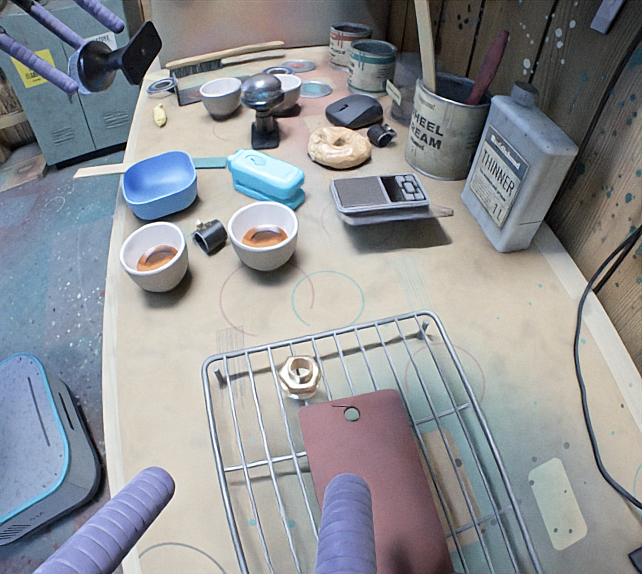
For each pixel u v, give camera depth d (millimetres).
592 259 456
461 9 566
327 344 390
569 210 483
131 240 396
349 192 496
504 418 344
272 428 338
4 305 1386
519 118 368
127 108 1794
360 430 298
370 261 454
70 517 927
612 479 291
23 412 874
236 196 514
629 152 350
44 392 921
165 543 267
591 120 393
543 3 395
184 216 491
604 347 390
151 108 673
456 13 585
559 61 409
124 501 109
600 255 439
